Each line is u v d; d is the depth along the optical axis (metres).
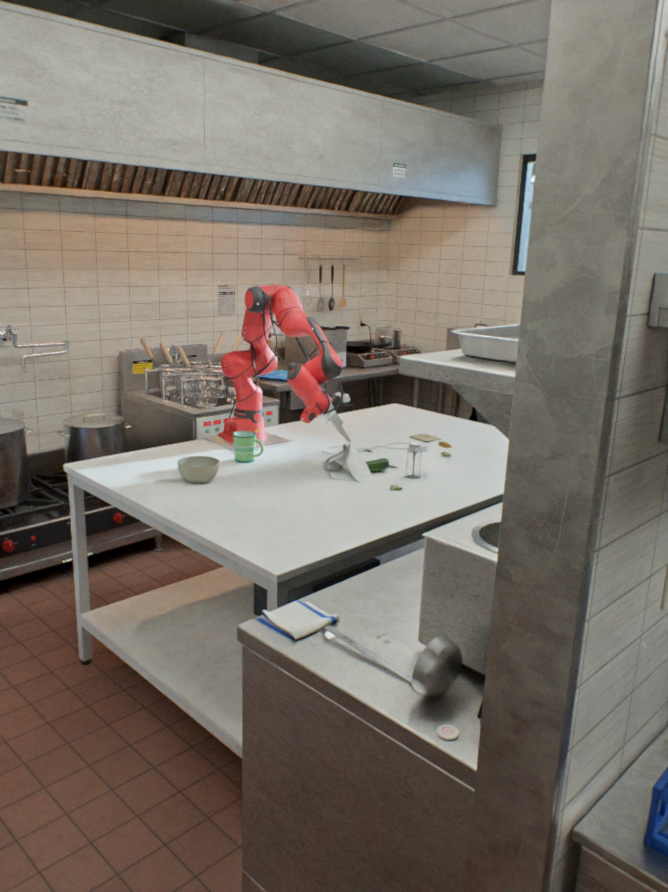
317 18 3.621
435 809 1.265
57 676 2.886
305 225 5.173
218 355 4.843
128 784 2.327
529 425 0.924
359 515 2.351
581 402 0.870
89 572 3.793
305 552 2.054
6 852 2.055
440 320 5.577
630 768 1.215
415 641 1.566
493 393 1.165
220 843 2.111
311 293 5.346
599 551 0.954
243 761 1.678
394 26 3.710
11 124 2.758
